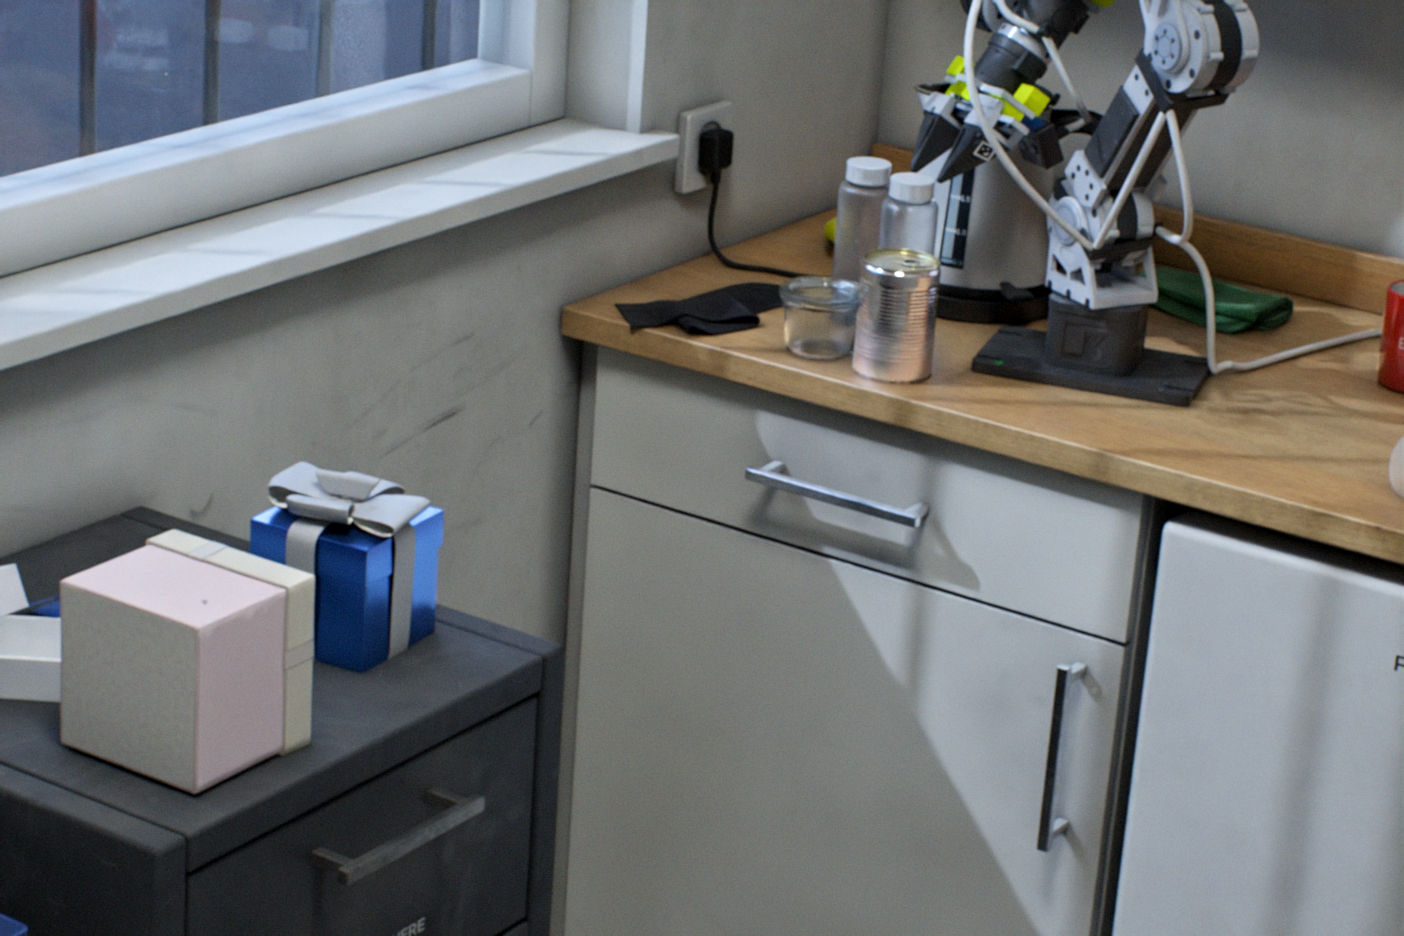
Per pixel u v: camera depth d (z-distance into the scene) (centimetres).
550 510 326.4
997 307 321.5
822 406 306.6
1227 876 294.6
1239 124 339.6
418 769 237.6
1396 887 285.3
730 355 308.5
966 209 320.2
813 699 316.2
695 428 315.6
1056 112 321.6
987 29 316.9
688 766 327.0
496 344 311.1
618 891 336.5
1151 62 291.7
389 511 242.1
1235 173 341.3
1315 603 282.5
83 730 225.4
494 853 249.3
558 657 249.7
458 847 244.8
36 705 233.5
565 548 330.6
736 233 343.6
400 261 294.9
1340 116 333.1
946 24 355.7
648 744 329.2
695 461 316.6
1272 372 313.6
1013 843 307.5
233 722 222.7
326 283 286.6
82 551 261.3
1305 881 290.3
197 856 217.5
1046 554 297.2
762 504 313.5
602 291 324.5
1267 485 283.2
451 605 315.7
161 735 221.3
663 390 316.5
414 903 241.6
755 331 314.8
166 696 220.0
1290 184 338.1
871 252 304.3
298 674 227.2
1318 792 287.2
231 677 221.2
